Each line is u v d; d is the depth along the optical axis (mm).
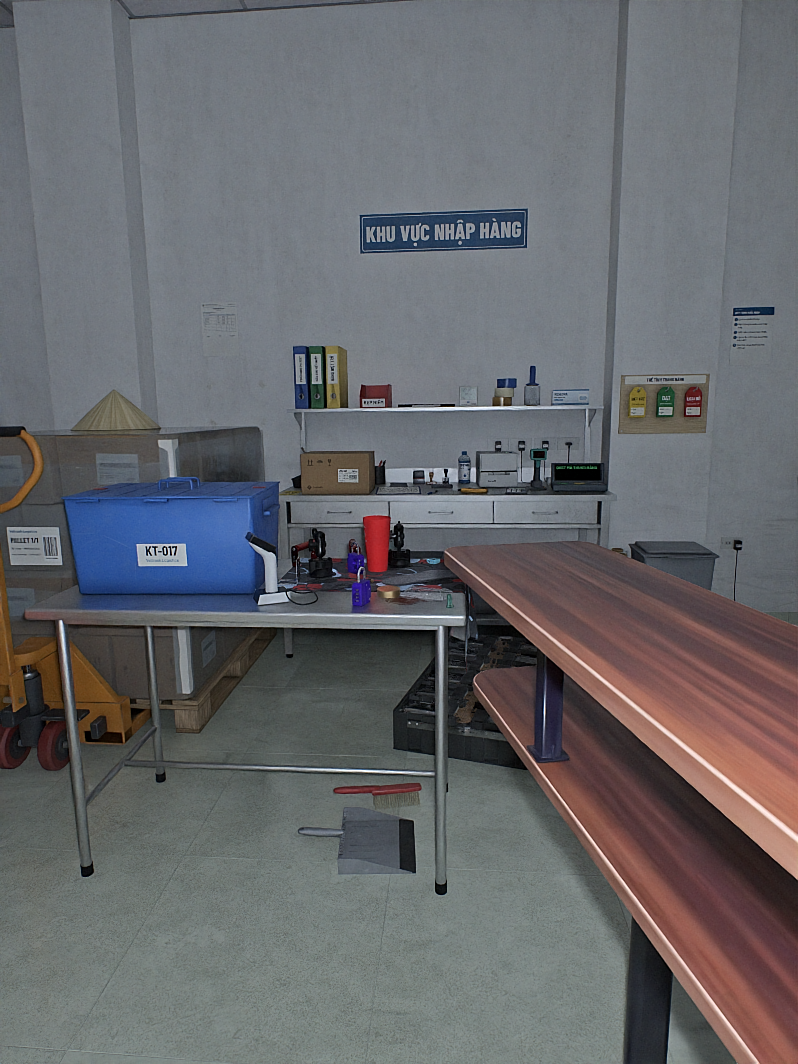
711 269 3349
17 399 3995
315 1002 1452
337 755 2496
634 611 574
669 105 3237
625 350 3452
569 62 3428
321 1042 1360
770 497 3720
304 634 3852
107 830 2062
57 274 3635
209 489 1871
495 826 2058
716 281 3357
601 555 793
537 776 760
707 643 494
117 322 3653
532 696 949
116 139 3485
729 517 3759
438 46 3467
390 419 3826
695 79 3208
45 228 3597
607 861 602
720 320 3388
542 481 3421
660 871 588
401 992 1474
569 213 3554
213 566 1769
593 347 3662
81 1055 1338
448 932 1642
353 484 3308
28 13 3414
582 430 3744
